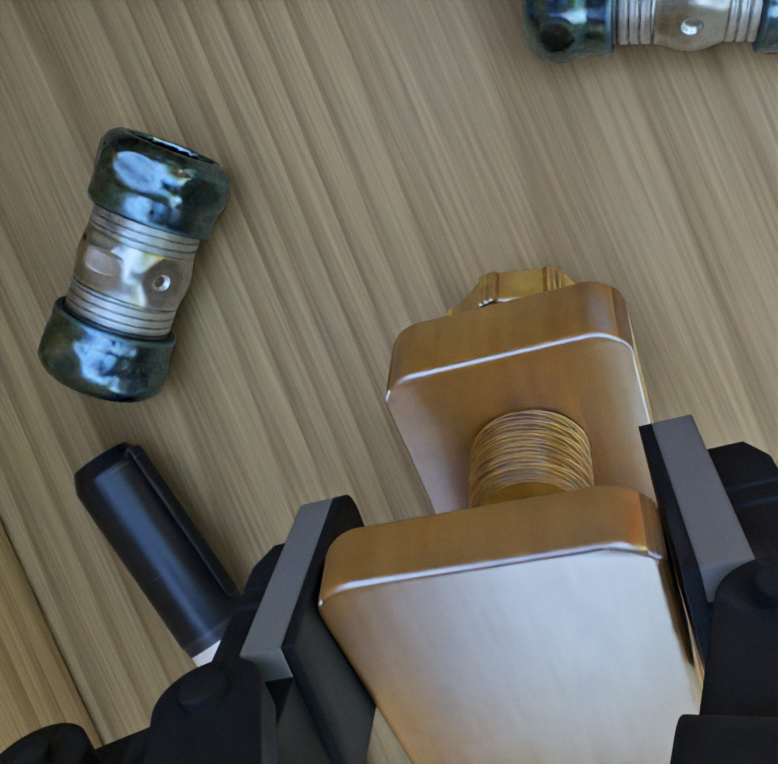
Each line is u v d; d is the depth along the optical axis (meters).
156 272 0.188
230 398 0.212
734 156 0.172
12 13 0.212
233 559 0.218
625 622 0.102
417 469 0.161
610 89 0.177
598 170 0.180
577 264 0.184
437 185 0.189
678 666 0.106
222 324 0.209
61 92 0.211
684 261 0.178
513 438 0.145
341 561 0.108
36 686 0.224
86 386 0.192
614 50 0.175
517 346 0.143
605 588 0.099
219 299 0.208
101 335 0.189
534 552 0.098
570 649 0.107
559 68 0.179
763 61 0.168
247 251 0.204
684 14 0.151
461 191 0.188
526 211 0.185
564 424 0.149
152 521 0.205
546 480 0.138
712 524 0.094
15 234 0.221
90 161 0.212
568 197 0.182
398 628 0.108
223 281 0.207
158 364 0.198
